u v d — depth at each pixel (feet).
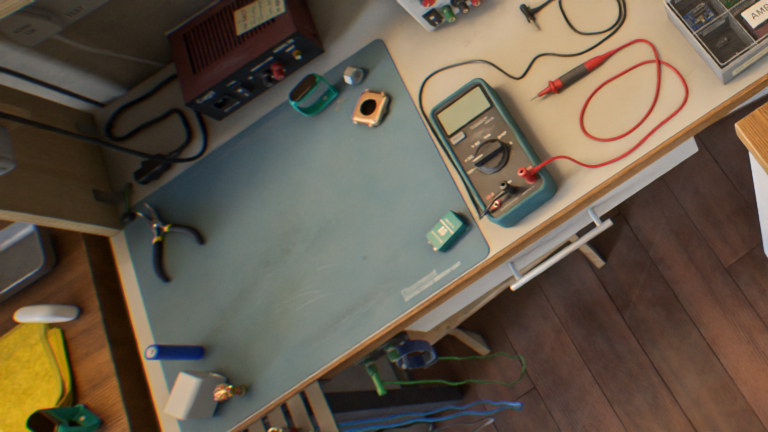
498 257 2.494
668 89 2.664
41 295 2.626
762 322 4.633
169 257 2.621
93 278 2.636
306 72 2.884
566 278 4.880
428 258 2.508
